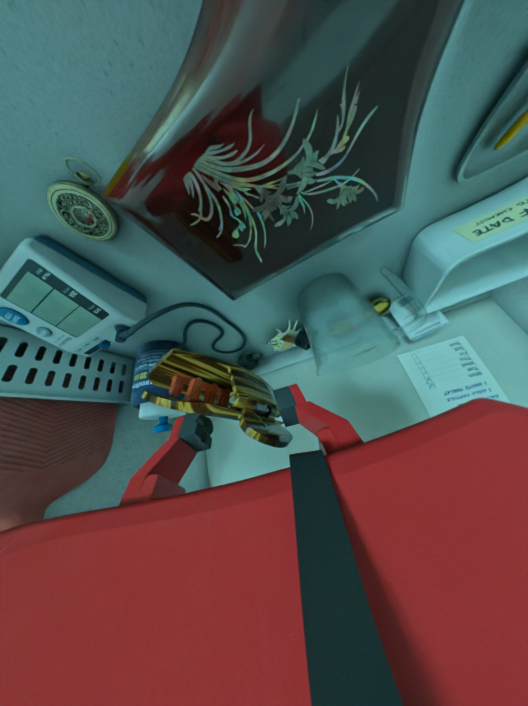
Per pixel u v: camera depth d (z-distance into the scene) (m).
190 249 0.111
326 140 0.070
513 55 0.093
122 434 0.349
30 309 0.149
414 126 0.069
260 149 0.070
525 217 0.135
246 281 0.148
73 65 0.071
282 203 0.095
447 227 0.173
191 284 0.217
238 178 0.080
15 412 0.184
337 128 0.066
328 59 0.050
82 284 0.142
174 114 0.057
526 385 0.254
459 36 0.084
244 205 0.093
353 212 0.106
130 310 0.185
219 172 0.076
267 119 0.060
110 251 0.154
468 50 0.087
